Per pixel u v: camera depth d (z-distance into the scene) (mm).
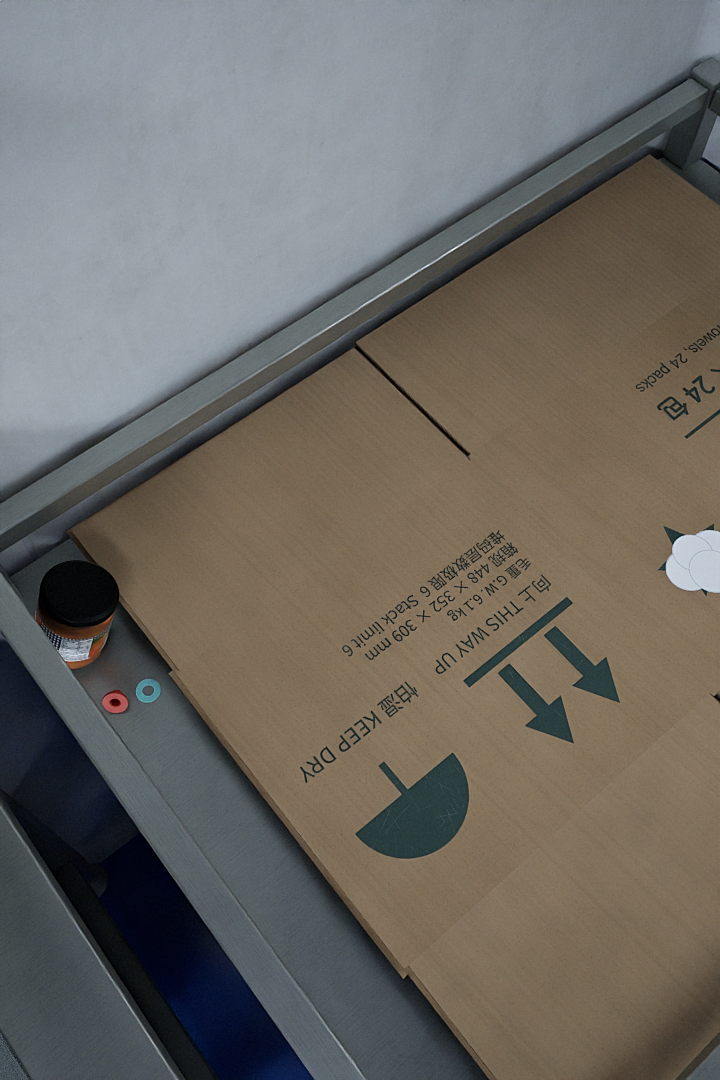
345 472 947
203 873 713
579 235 1094
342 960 790
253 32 699
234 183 793
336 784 808
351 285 1005
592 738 827
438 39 830
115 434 890
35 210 684
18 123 629
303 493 936
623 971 743
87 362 828
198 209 787
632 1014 730
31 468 878
